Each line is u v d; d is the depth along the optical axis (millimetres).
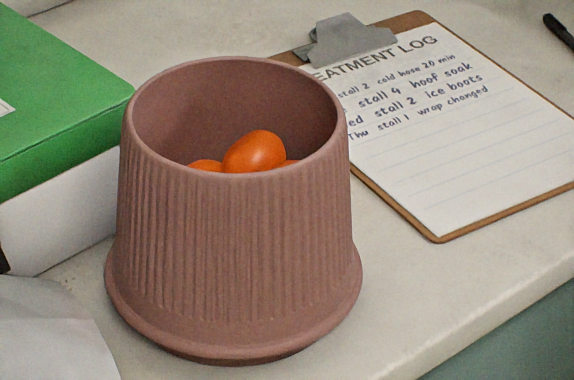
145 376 1042
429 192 1220
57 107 1091
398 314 1103
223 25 1448
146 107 1050
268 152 1072
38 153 1061
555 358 1368
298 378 1044
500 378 1306
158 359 1056
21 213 1078
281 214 974
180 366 1051
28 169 1062
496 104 1332
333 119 1038
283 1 1490
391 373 1058
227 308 1008
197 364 1053
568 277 1184
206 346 1023
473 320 1105
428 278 1138
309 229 996
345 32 1409
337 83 1355
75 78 1125
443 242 1172
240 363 1049
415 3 1494
